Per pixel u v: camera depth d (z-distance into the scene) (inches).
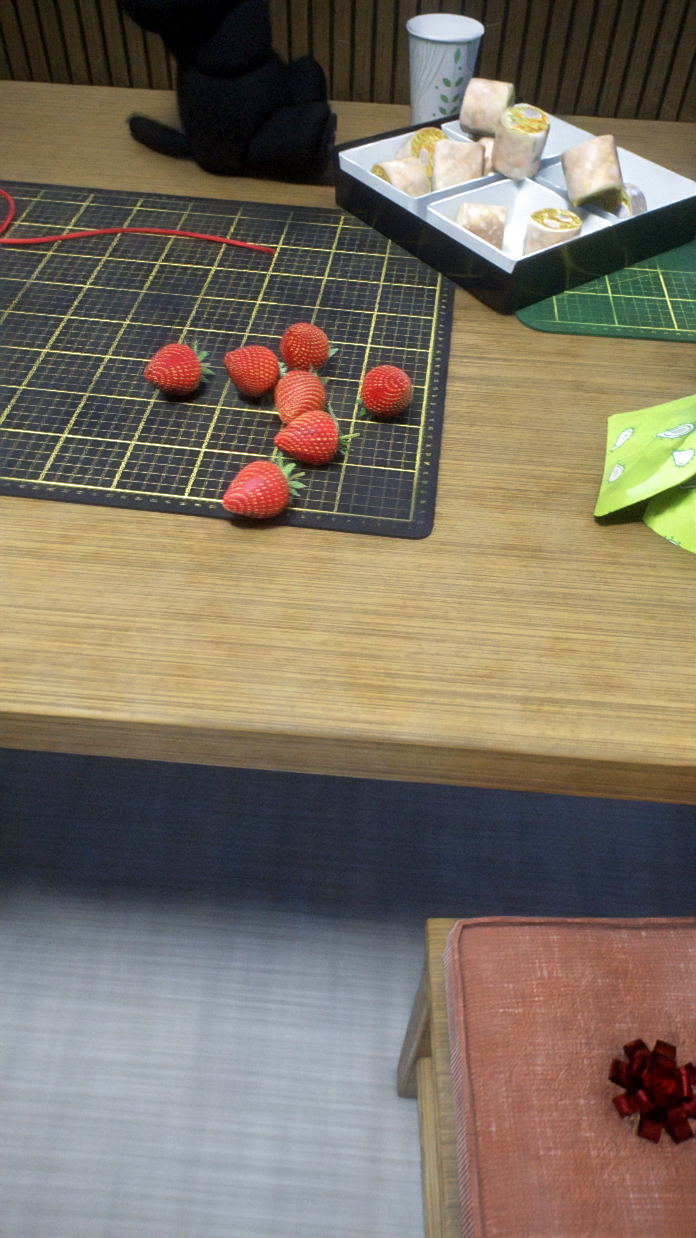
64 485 22.75
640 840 49.15
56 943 44.44
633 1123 23.03
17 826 48.59
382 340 27.68
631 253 30.78
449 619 20.26
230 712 18.39
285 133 33.26
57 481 22.85
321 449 22.64
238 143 33.71
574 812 50.17
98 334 27.41
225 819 49.22
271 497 21.16
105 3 99.54
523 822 49.67
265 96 32.87
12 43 103.40
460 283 29.87
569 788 18.99
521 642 19.87
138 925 45.16
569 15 96.97
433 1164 32.22
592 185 28.68
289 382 23.75
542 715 18.58
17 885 46.38
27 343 26.97
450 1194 23.29
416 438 24.48
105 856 47.57
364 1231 36.94
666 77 101.27
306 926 45.38
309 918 45.66
